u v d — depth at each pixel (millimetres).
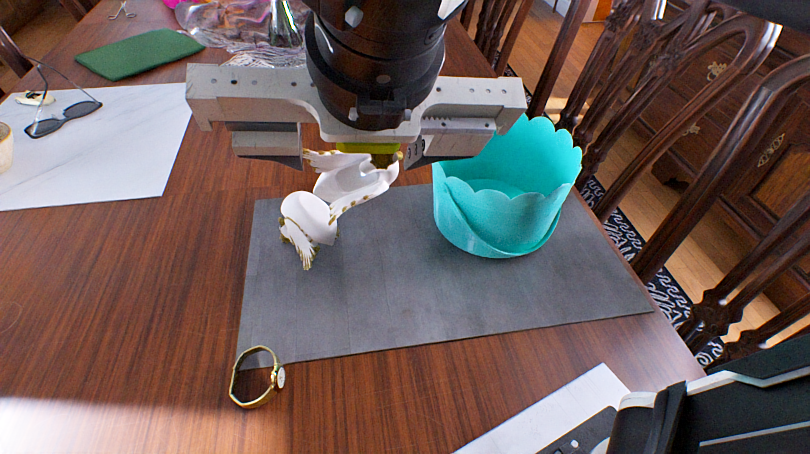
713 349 1314
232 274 537
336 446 395
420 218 611
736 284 641
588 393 424
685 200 689
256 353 459
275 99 216
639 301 514
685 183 1901
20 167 682
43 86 878
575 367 454
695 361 461
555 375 447
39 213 611
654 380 445
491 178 669
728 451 185
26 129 749
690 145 1728
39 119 783
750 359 207
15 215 607
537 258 560
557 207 514
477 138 253
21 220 600
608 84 920
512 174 651
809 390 174
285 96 217
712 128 1618
